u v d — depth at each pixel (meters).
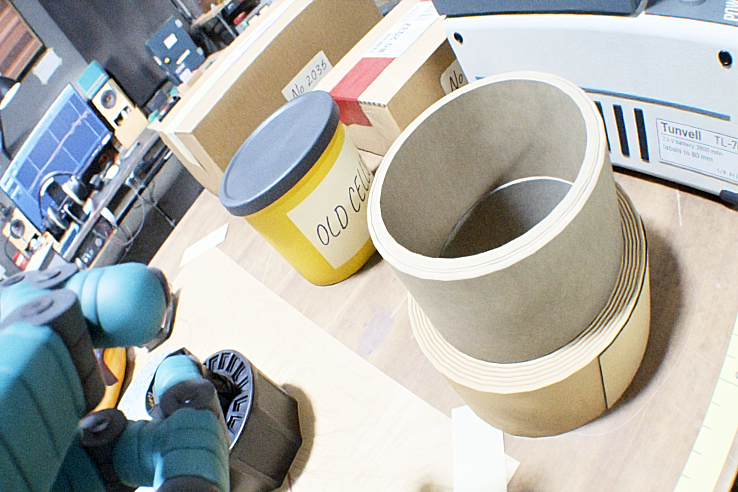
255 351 0.307
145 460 0.087
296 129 0.271
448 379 0.164
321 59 0.424
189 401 0.101
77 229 1.739
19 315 0.060
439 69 0.302
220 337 0.341
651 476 0.130
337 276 0.295
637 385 0.155
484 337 0.138
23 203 1.727
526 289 0.118
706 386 0.134
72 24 1.844
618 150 0.204
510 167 0.190
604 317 0.135
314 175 0.252
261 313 0.329
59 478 0.079
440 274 0.122
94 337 0.077
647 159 0.190
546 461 0.161
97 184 1.843
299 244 0.275
